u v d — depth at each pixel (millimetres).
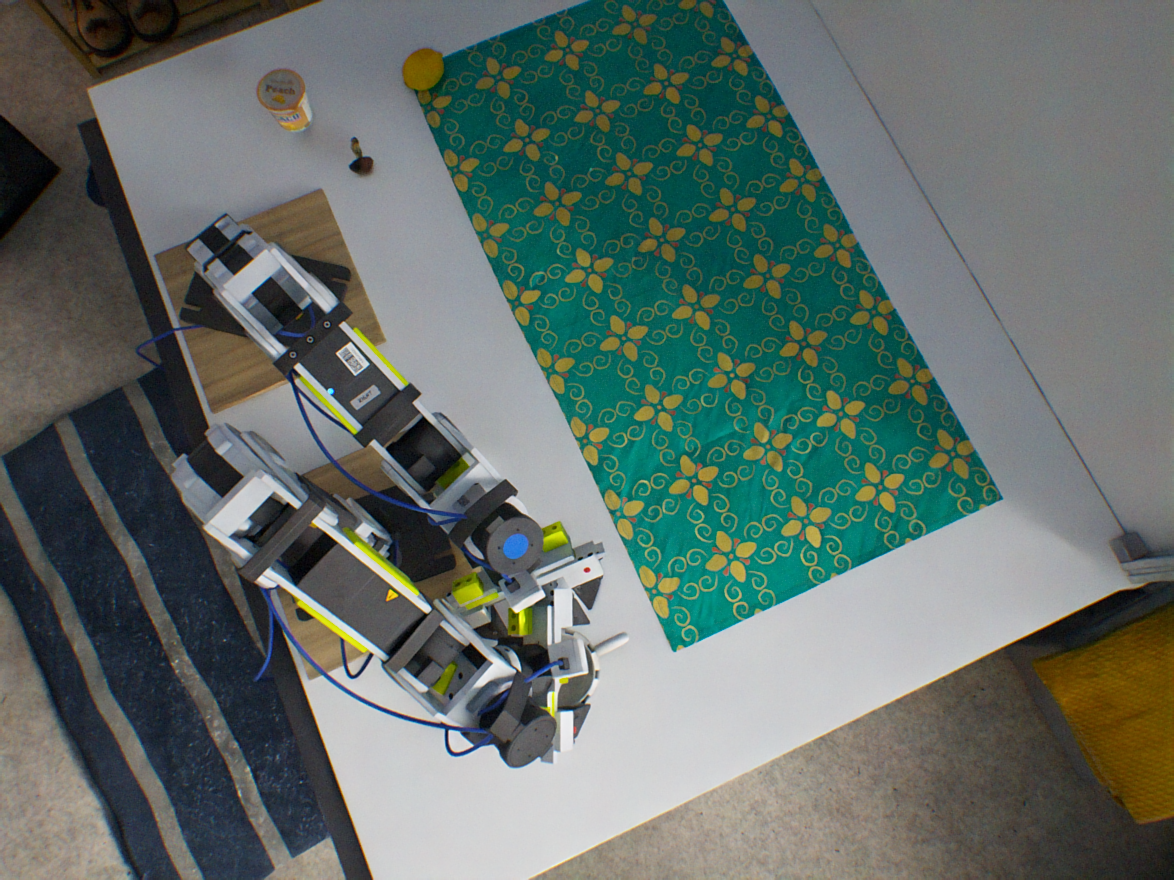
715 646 1111
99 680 1843
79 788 1803
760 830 1784
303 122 1261
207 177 1262
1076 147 947
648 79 1297
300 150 1272
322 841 1780
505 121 1281
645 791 1072
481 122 1281
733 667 1105
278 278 836
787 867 1768
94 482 1941
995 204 1115
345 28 1318
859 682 1101
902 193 1255
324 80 1298
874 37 1212
